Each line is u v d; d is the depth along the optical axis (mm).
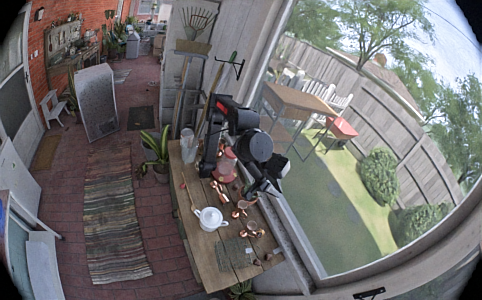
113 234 1017
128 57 3616
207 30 1309
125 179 1424
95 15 1906
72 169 1181
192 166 881
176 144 953
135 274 872
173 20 1098
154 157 1628
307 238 665
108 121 1597
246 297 898
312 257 629
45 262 318
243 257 618
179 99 1420
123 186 1365
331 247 543
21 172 442
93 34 2260
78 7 1030
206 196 781
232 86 1057
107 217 1089
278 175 354
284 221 750
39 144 1036
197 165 897
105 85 1295
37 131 985
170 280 963
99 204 1126
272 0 567
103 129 1589
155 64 3738
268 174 380
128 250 989
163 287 898
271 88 818
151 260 1023
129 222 1160
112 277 755
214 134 670
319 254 595
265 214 793
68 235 755
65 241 698
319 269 584
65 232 751
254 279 1000
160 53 4223
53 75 1088
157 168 1484
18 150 540
